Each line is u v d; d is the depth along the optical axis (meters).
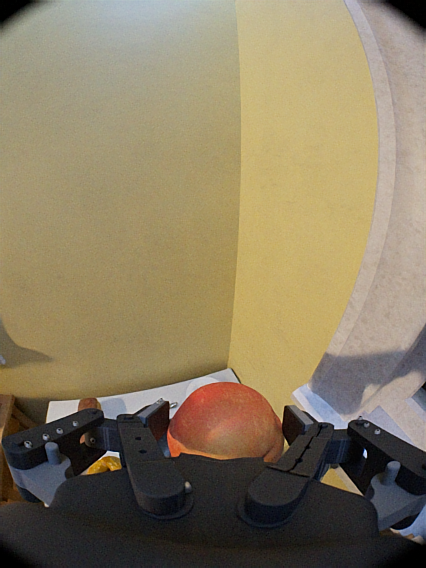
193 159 0.295
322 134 0.149
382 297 0.125
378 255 0.120
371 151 0.106
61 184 0.230
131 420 0.072
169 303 0.417
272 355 0.346
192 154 0.290
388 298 0.119
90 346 0.392
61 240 0.273
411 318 0.099
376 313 0.132
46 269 0.281
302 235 0.231
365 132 0.101
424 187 0.066
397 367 0.110
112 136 0.226
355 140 0.116
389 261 0.113
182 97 0.226
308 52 0.090
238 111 0.268
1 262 0.228
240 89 0.241
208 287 0.435
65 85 0.134
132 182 0.279
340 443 0.052
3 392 0.331
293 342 0.283
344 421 0.166
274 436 0.085
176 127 0.255
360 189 0.134
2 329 0.275
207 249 0.390
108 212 0.287
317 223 0.202
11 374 0.326
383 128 0.073
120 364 0.449
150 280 0.376
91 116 0.192
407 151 0.066
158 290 0.393
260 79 0.187
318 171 0.176
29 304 0.290
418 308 0.092
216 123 0.271
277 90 0.172
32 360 0.341
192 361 0.536
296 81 0.136
